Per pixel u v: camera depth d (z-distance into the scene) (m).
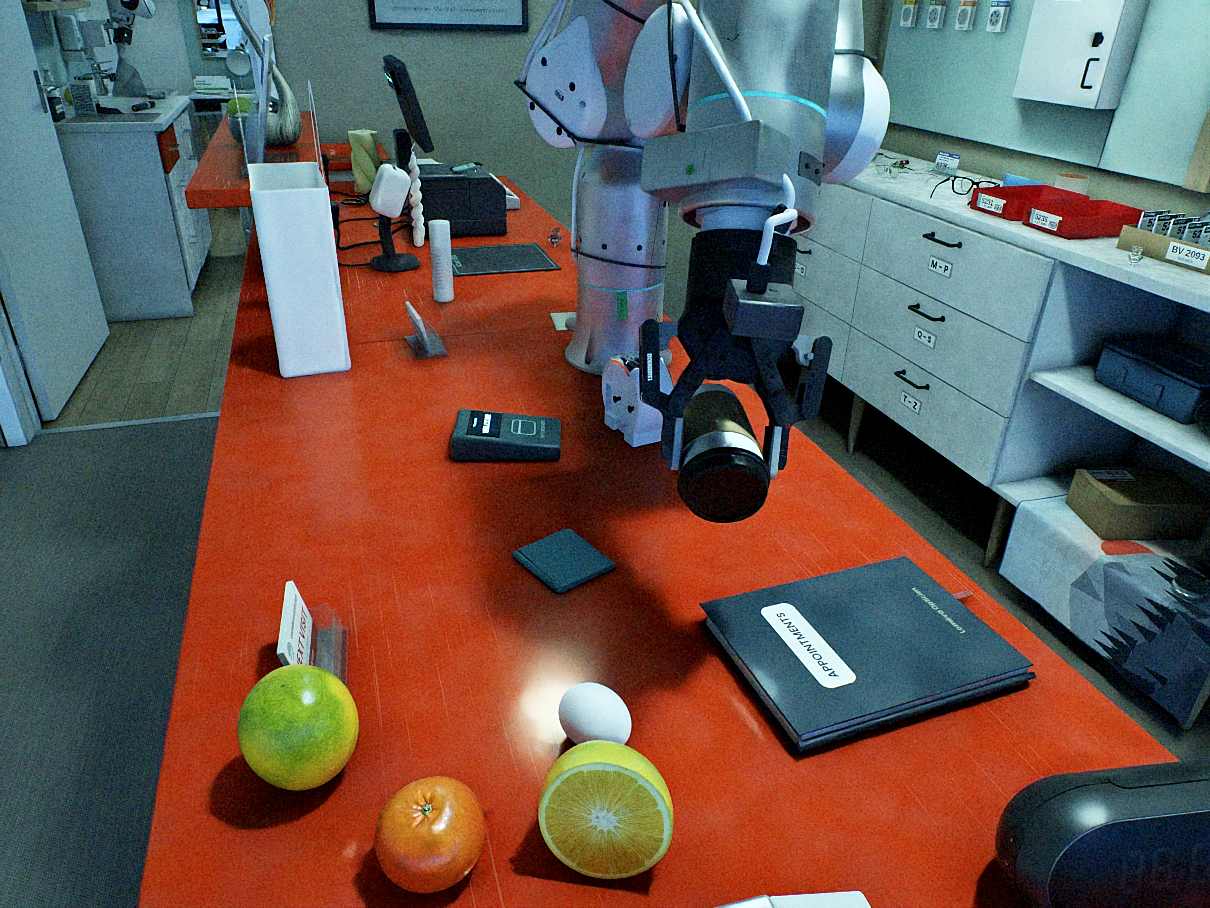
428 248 1.770
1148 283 1.716
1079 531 2.010
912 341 2.415
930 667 0.655
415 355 1.245
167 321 3.918
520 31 2.733
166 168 3.691
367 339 1.297
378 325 1.353
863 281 2.601
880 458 2.904
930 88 2.860
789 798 0.567
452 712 0.628
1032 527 2.089
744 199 0.553
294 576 0.768
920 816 0.557
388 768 0.581
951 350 2.266
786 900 0.466
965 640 0.684
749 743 0.608
